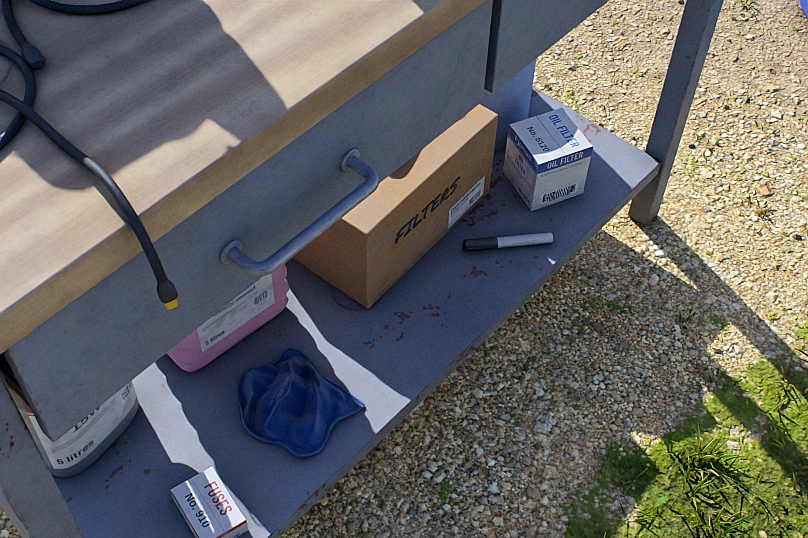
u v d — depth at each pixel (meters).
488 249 1.632
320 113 0.841
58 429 0.829
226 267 0.885
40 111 0.801
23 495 0.870
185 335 0.894
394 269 1.559
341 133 0.908
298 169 0.887
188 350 1.434
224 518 1.321
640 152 1.764
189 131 0.790
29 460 0.850
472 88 1.047
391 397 1.467
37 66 0.824
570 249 1.636
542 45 1.115
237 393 1.463
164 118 0.798
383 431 1.446
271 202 0.883
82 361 0.804
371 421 1.443
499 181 1.719
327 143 0.900
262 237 0.902
